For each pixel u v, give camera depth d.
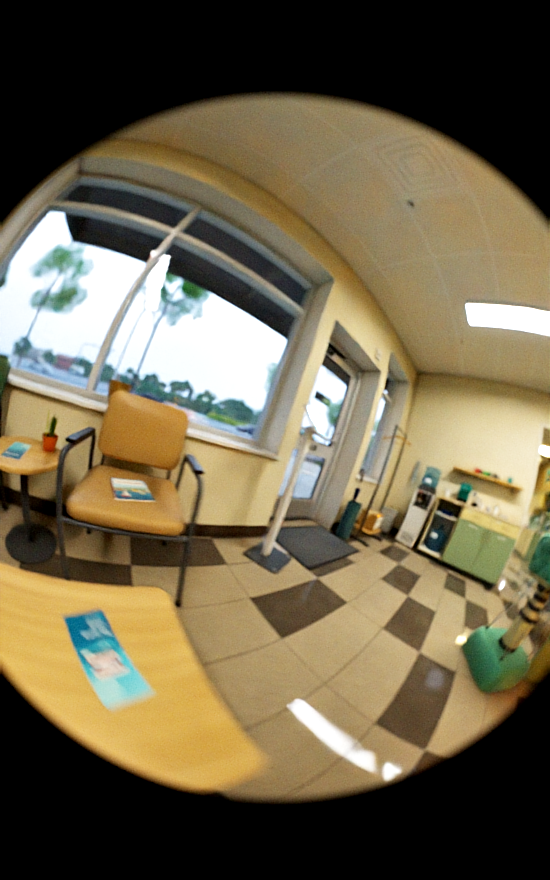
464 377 2.460
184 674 0.201
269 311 2.860
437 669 0.437
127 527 0.556
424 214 0.623
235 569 1.162
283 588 1.111
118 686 0.109
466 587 1.342
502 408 1.893
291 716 0.298
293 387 1.673
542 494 2.753
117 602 0.288
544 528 2.257
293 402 1.628
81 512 0.455
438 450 2.713
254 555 1.388
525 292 0.542
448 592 1.265
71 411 0.742
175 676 0.189
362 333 1.960
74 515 0.441
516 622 0.311
